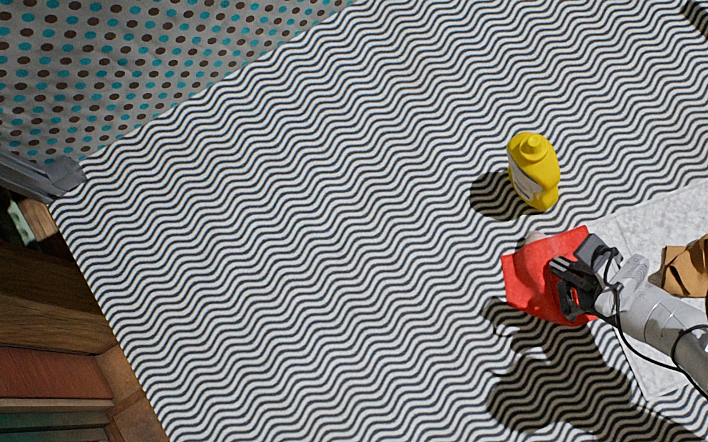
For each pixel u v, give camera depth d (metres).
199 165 1.073
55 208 1.063
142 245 1.049
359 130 1.079
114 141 1.082
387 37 1.110
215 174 1.069
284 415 0.994
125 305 1.030
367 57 1.104
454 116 1.081
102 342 1.861
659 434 0.979
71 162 1.049
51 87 0.919
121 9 0.876
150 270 1.040
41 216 1.524
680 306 0.777
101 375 1.897
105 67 0.943
